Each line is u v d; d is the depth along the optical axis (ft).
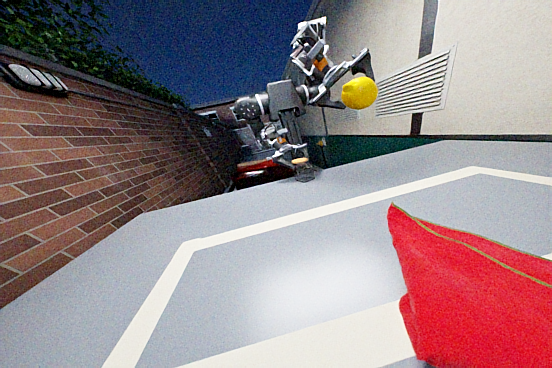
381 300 0.528
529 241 0.613
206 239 1.086
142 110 4.865
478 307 0.404
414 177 1.323
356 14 3.053
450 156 1.597
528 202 0.802
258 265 0.777
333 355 0.428
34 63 2.583
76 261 1.166
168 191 4.517
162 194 4.243
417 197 1.043
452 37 1.936
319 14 4.055
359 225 0.901
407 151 2.062
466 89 2.003
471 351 0.340
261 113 2.083
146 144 4.429
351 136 4.876
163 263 0.940
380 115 3.467
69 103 2.914
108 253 1.180
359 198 1.183
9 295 1.614
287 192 1.585
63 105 2.805
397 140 3.314
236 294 0.656
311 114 7.296
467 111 2.078
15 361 0.585
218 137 12.717
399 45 2.544
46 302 0.836
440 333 0.368
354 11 3.068
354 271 0.644
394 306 0.504
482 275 0.501
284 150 1.783
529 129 1.666
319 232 0.915
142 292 0.767
